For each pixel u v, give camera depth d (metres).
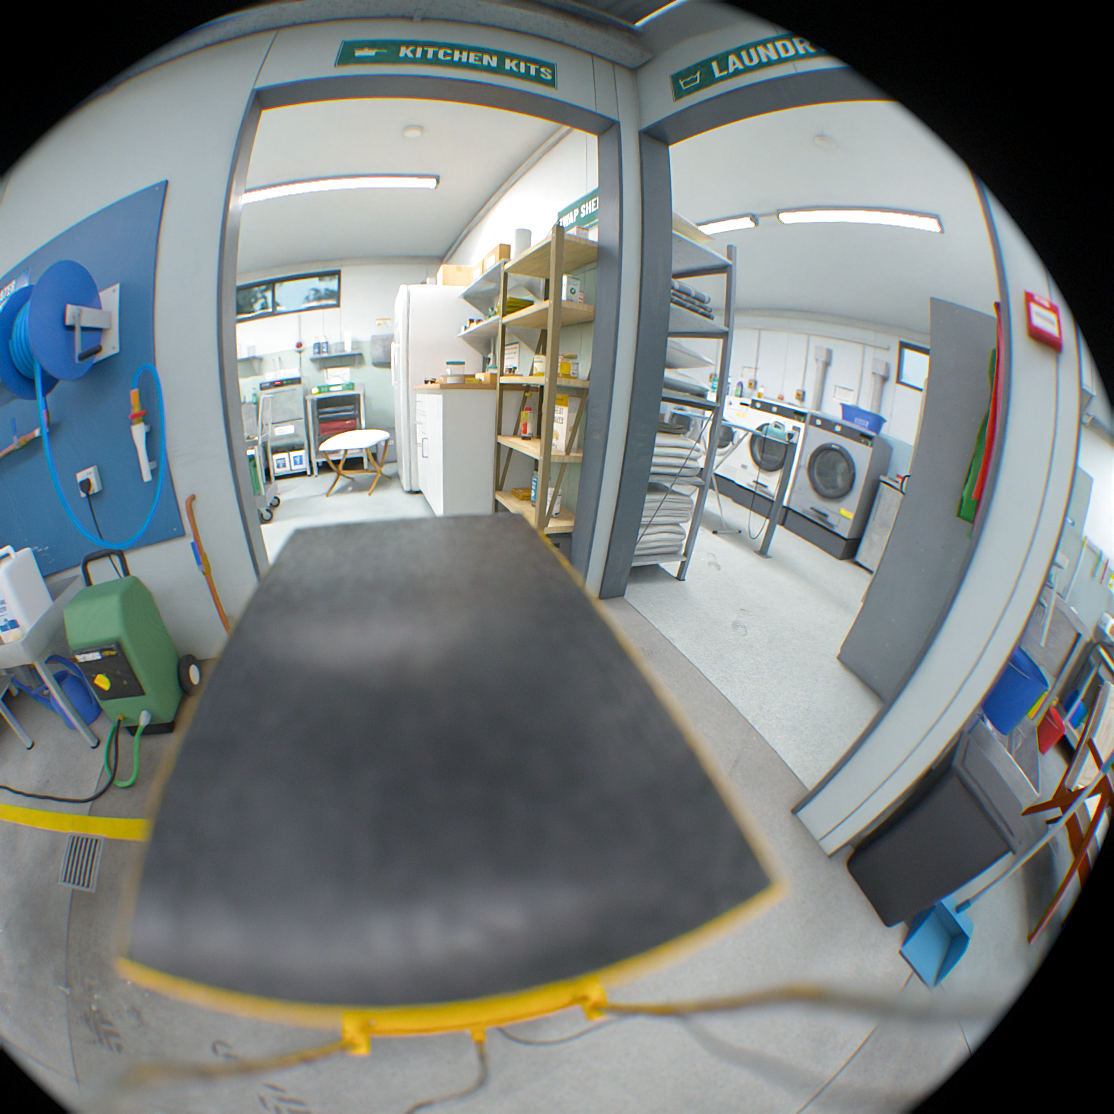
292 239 2.012
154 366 0.650
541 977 0.139
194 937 0.123
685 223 0.931
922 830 0.363
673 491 1.707
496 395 1.762
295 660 0.348
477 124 0.806
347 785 0.241
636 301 0.994
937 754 0.365
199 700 0.288
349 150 0.920
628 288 0.959
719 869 0.183
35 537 0.672
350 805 0.227
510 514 0.718
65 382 0.499
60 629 0.697
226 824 0.197
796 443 1.822
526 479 2.127
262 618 0.405
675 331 1.460
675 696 1.184
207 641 1.200
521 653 0.372
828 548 2.575
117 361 0.574
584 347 1.399
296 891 0.169
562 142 0.864
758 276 2.077
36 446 0.535
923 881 0.305
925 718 0.410
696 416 2.463
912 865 0.357
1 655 0.469
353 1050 0.270
